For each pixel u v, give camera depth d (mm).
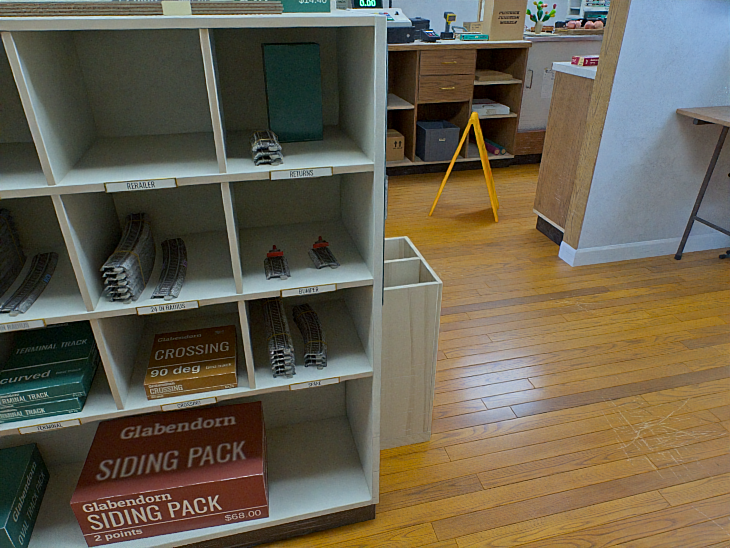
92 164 850
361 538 1296
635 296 2337
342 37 982
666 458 1520
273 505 1243
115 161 865
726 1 2139
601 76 2231
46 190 754
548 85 3889
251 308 1271
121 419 1289
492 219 3141
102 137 1012
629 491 1419
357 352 1121
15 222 1047
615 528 1320
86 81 961
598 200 2456
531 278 2486
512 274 2522
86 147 925
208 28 735
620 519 1343
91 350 1020
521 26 3664
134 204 1087
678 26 2139
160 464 1165
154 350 1062
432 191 3591
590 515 1353
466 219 3142
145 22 687
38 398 927
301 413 1470
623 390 1781
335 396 1471
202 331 1122
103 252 953
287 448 1400
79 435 1324
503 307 2256
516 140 4017
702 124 2288
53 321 851
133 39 948
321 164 849
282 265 987
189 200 1111
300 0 857
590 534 1306
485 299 2315
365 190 942
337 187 1178
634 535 1303
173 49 971
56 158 769
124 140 991
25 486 1177
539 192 2924
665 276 2503
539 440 1581
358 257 1038
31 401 926
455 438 1589
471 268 2578
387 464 1501
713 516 1350
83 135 916
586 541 1289
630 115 2282
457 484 1439
